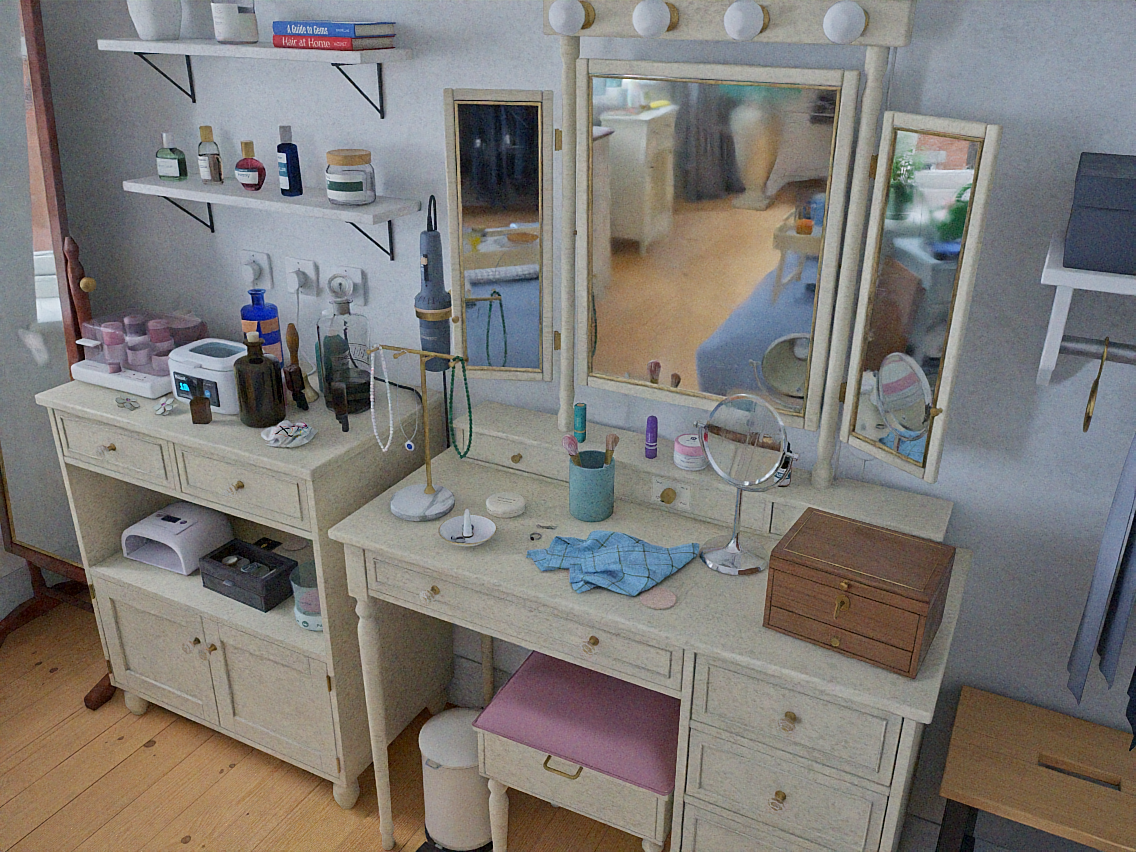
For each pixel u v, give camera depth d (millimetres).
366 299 2062
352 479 1818
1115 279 1178
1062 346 1332
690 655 1420
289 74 1940
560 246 1799
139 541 2218
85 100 2231
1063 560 1583
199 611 2022
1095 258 1196
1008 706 1655
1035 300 1460
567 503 1755
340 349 1844
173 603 2056
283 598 2048
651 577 1499
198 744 2247
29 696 2393
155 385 1950
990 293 1485
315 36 1708
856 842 1407
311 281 2103
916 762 1672
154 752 2223
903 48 1418
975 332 1516
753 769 1446
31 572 2612
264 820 2045
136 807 2074
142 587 2091
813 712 1359
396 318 2043
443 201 1882
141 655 2204
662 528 1677
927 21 1391
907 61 1422
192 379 1830
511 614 1560
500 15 1688
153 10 1885
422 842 1997
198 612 2025
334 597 1840
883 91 1451
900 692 1291
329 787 2131
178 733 2280
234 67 1998
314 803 2089
